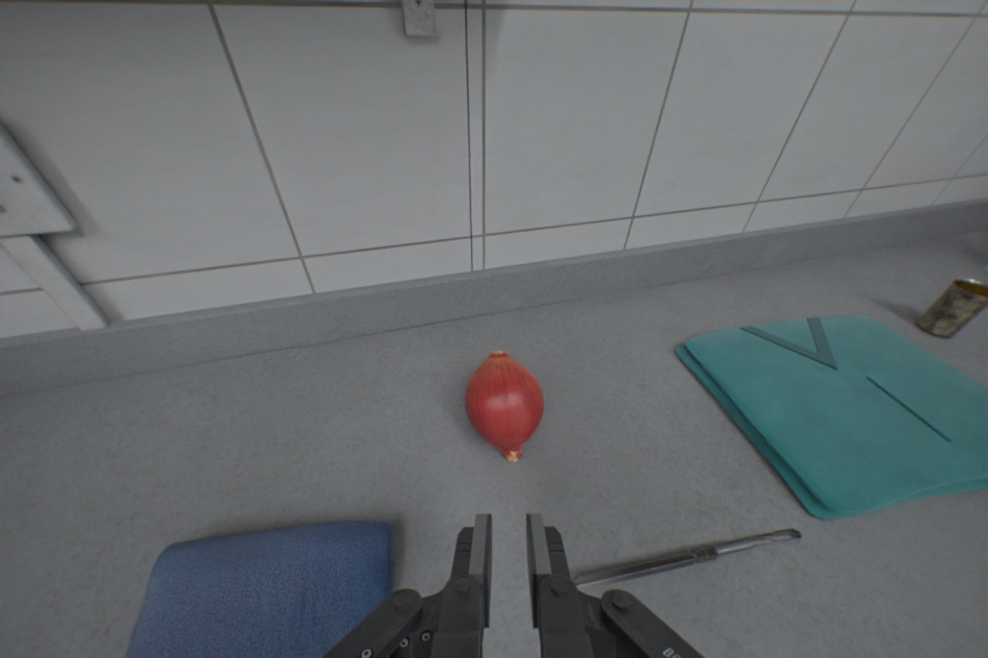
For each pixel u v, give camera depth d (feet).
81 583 0.855
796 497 1.029
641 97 1.286
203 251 1.206
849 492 0.968
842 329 1.467
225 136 1.034
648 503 1.011
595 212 1.530
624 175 1.459
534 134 1.264
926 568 0.902
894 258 2.043
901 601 0.851
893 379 1.258
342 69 1.013
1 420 1.181
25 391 1.258
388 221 1.313
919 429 1.118
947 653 0.782
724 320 1.613
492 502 1.007
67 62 0.866
